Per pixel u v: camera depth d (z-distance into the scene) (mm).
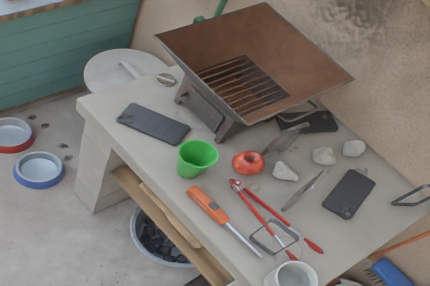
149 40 1953
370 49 1241
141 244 1755
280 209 1234
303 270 1105
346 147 1358
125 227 1898
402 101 1257
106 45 1964
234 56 1288
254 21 1264
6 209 1827
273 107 1166
